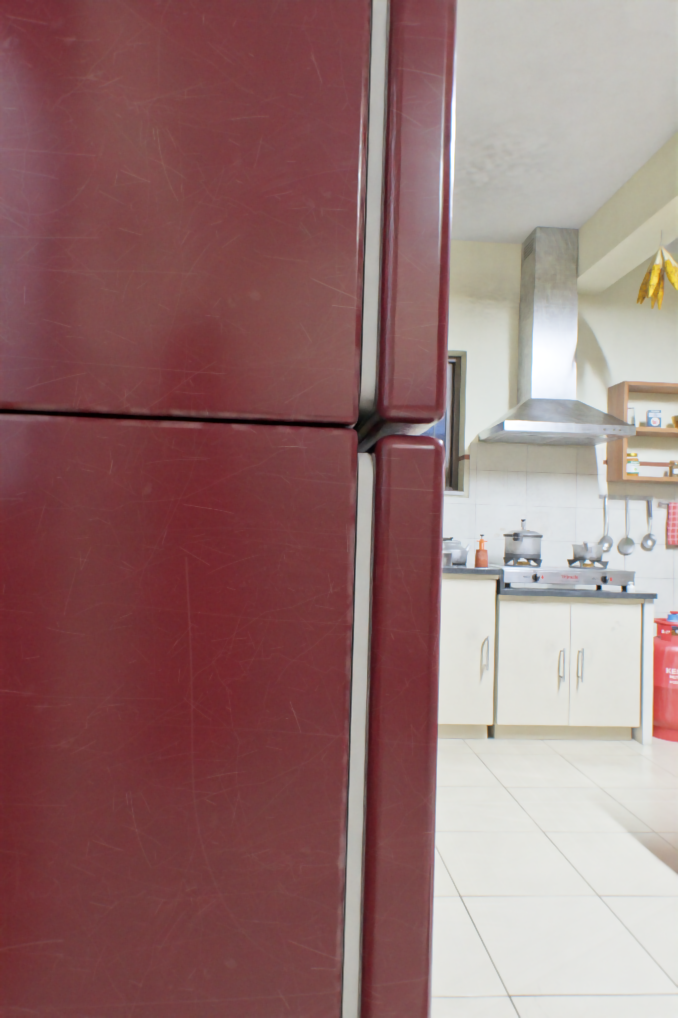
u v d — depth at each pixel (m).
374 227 0.483
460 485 3.994
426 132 0.476
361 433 0.573
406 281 0.472
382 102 0.486
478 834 2.306
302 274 0.466
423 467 0.468
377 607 0.466
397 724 0.462
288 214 0.467
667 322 4.038
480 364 3.948
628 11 2.216
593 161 3.094
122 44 0.462
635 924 1.805
